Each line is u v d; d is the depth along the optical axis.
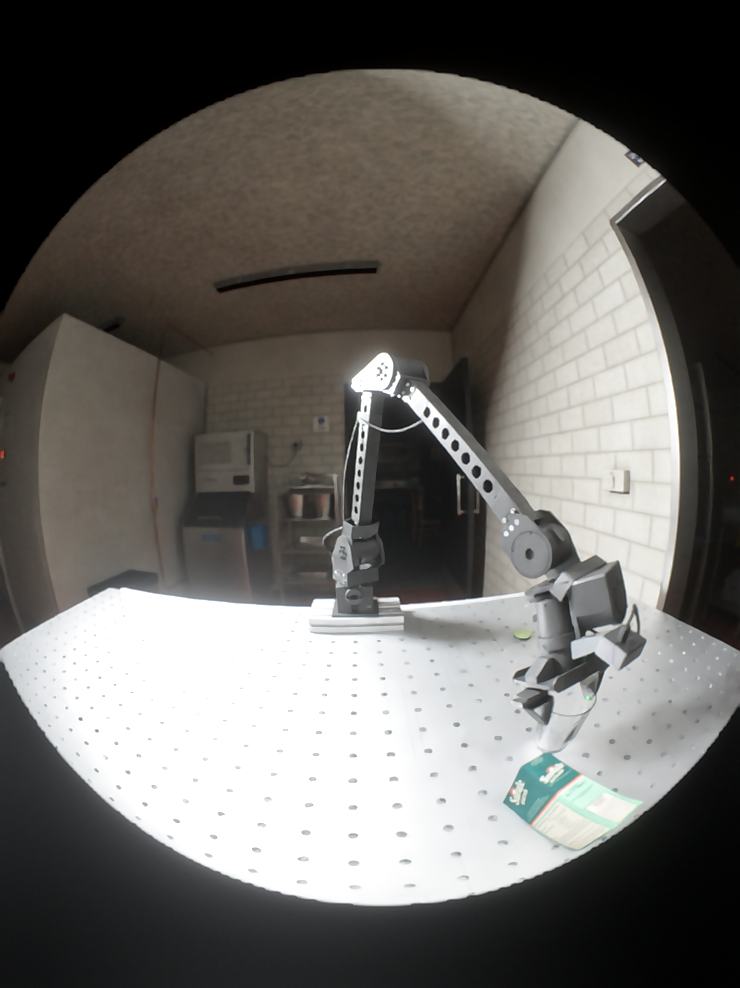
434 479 7.020
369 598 0.734
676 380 0.596
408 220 1.412
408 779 0.278
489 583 2.324
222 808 0.181
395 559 4.507
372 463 0.685
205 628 0.676
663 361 0.610
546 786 0.163
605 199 0.535
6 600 0.881
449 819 0.198
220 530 2.420
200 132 0.374
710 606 1.533
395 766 0.305
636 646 0.209
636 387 0.771
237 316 2.502
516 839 0.135
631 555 0.832
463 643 0.644
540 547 0.336
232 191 0.953
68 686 0.261
